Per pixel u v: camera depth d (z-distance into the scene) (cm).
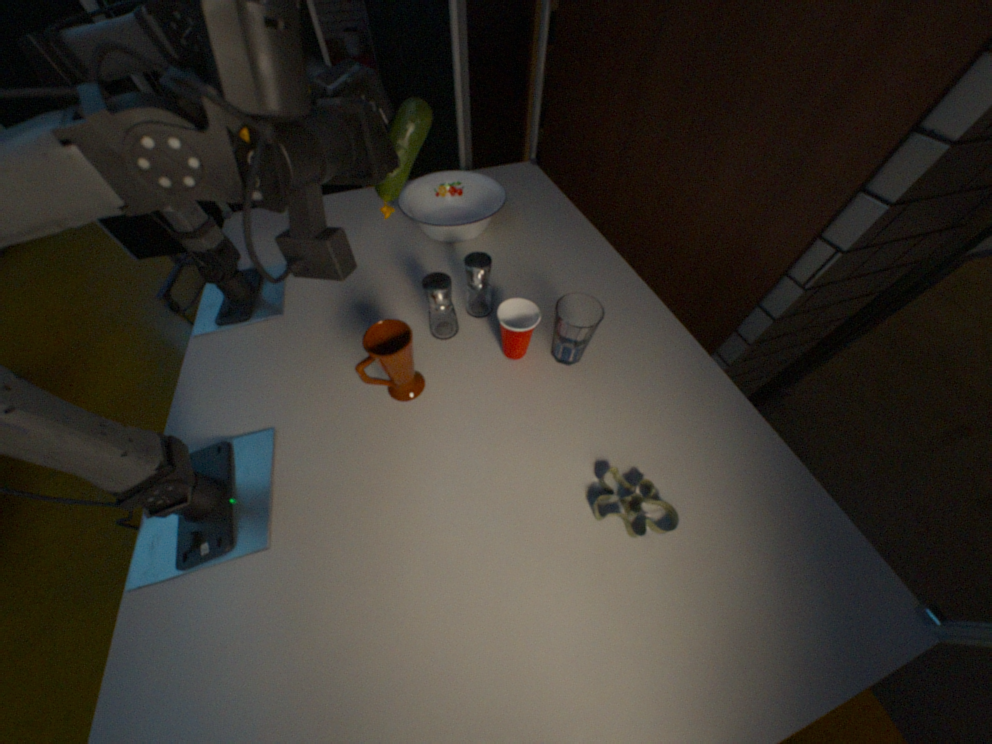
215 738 35.4
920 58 40.2
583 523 48.3
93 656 104.0
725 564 44.7
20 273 227.0
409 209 86.8
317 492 51.4
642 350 66.9
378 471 53.3
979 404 153.7
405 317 73.2
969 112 38.7
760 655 38.9
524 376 63.6
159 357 178.5
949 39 37.6
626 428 57.0
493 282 79.5
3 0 106.1
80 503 32.9
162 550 45.8
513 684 38.0
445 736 35.5
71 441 29.9
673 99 77.5
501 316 60.9
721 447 54.6
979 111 38.0
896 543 119.9
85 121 18.5
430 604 42.8
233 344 69.5
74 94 20.3
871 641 39.3
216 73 21.4
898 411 152.4
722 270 76.9
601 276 80.3
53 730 93.5
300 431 57.5
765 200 63.6
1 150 17.6
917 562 116.0
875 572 43.5
